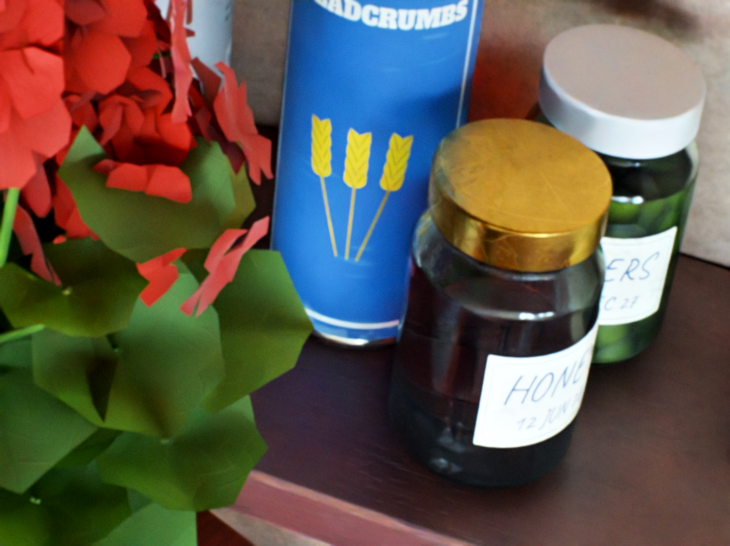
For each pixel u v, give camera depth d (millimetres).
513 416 647
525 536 659
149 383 455
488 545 654
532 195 623
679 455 700
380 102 659
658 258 703
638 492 682
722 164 769
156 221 423
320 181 685
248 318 500
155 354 460
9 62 360
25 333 440
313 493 664
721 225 785
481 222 609
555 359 637
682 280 783
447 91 668
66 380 446
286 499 668
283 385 704
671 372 736
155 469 498
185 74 397
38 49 357
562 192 626
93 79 365
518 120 656
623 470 690
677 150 681
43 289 420
